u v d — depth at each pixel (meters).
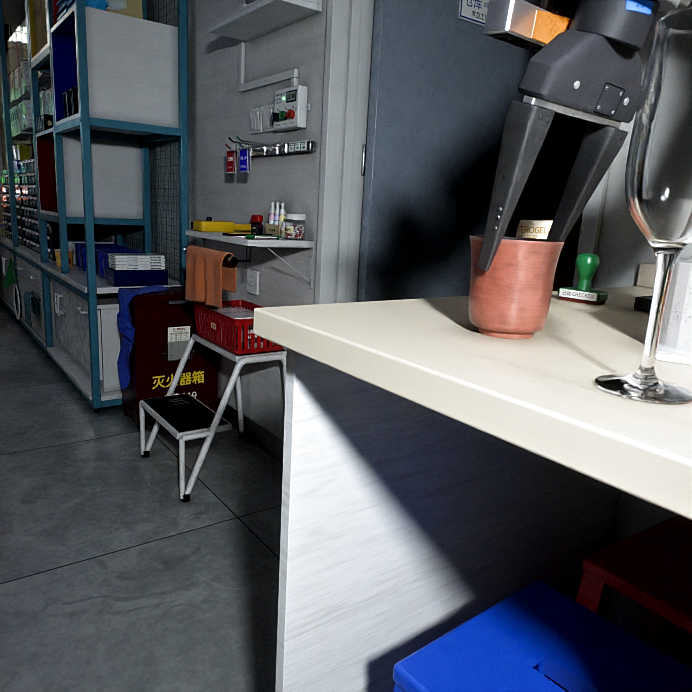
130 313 2.309
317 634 0.717
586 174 0.506
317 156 1.797
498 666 0.616
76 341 2.864
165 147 2.732
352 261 1.876
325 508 0.680
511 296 0.497
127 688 1.122
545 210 2.525
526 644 0.650
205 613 1.338
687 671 0.623
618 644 0.658
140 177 2.938
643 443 0.287
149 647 1.228
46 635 1.245
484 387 0.366
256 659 1.211
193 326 2.413
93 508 1.760
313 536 0.679
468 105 1.958
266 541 1.637
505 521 0.899
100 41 2.268
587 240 1.095
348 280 1.883
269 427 2.206
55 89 2.602
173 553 1.558
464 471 0.815
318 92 1.763
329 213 1.788
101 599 1.365
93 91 2.290
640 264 1.018
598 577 0.809
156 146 2.904
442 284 2.065
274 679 1.163
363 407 0.681
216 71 2.300
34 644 1.218
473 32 1.904
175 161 2.722
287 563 0.665
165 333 2.351
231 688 1.136
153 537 1.626
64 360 3.044
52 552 1.533
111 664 1.178
